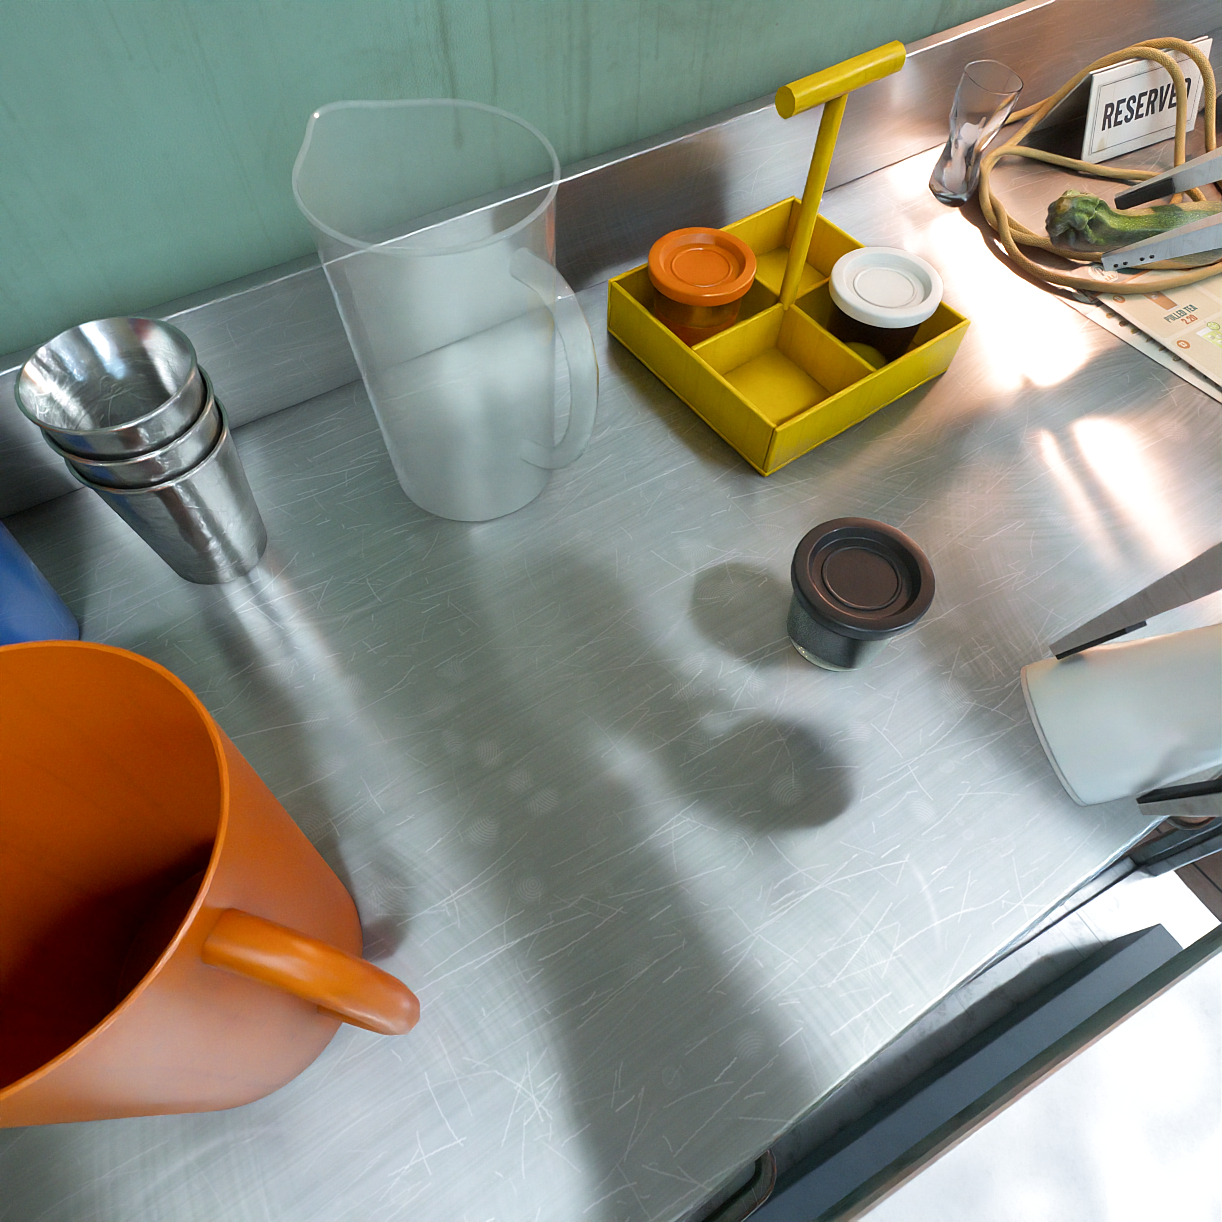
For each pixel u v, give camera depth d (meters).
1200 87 0.730
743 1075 0.353
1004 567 0.496
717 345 0.542
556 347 0.590
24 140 0.388
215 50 0.403
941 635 0.470
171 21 0.386
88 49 0.377
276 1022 0.283
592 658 0.458
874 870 0.400
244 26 0.402
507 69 0.488
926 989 0.373
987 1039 0.971
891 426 0.555
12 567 0.394
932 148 0.732
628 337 0.580
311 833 0.404
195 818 0.353
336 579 0.482
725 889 0.394
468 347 0.588
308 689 0.445
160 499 0.402
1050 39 0.714
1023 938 1.113
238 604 0.472
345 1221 0.325
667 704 0.444
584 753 0.428
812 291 0.565
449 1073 0.352
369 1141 0.339
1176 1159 0.338
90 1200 0.328
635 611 0.475
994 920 0.389
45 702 0.263
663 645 0.463
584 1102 0.347
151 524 0.419
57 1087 0.195
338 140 0.464
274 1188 0.331
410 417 0.551
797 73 0.610
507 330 0.598
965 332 0.556
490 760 0.425
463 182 0.524
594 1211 0.328
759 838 0.407
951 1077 0.927
